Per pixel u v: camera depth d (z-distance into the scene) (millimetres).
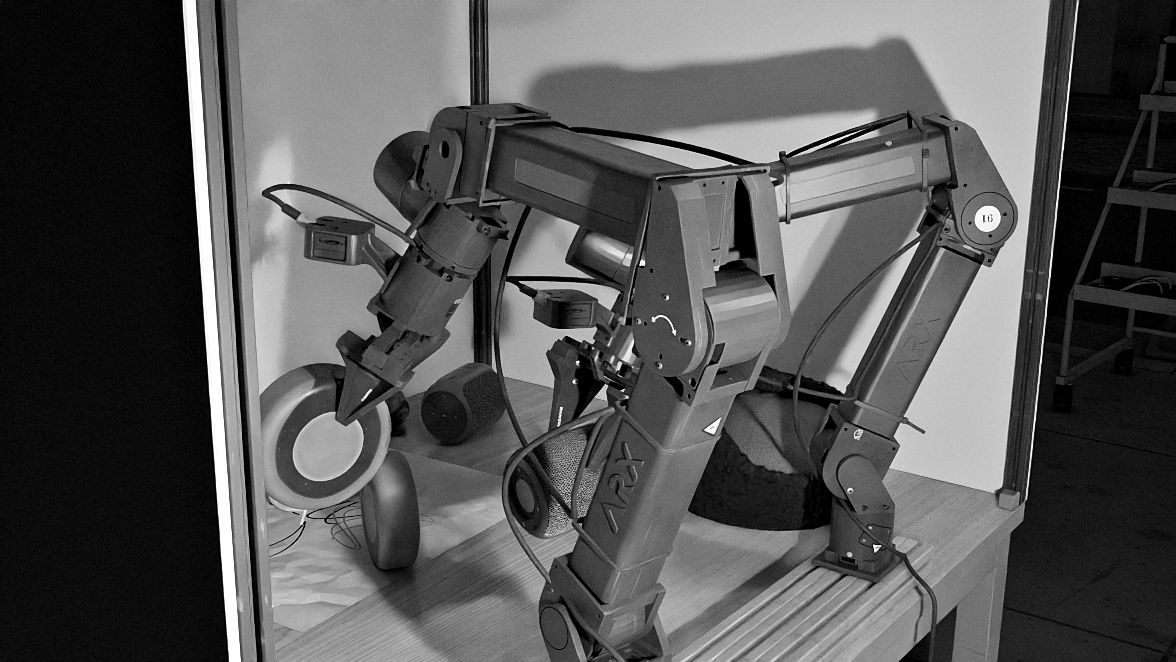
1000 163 1473
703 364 795
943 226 1189
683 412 823
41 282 610
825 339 1652
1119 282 3993
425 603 1276
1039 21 1414
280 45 1601
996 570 1525
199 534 576
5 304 634
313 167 1676
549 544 1411
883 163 1173
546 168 884
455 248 993
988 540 1447
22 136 594
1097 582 2936
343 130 1707
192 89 517
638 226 822
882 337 1204
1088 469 3613
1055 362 4615
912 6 1495
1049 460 3678
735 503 1448
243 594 582
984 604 1540
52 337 615
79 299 594
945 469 1591
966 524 1471
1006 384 1523
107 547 625
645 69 1727
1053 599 2855
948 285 1205
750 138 1656
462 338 1967
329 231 1011
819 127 1596
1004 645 2657
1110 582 2937
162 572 600
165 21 516
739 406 1488
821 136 1597
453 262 1001
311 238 1015
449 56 1844
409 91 1792
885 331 1203
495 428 1767
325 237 1015
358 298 1779
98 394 601
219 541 568
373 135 1751
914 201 1543
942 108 1499
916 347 1218
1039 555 3072
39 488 652
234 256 550
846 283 1618
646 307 805
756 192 811
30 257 612
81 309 595
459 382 1678
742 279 815
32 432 644
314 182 1682
